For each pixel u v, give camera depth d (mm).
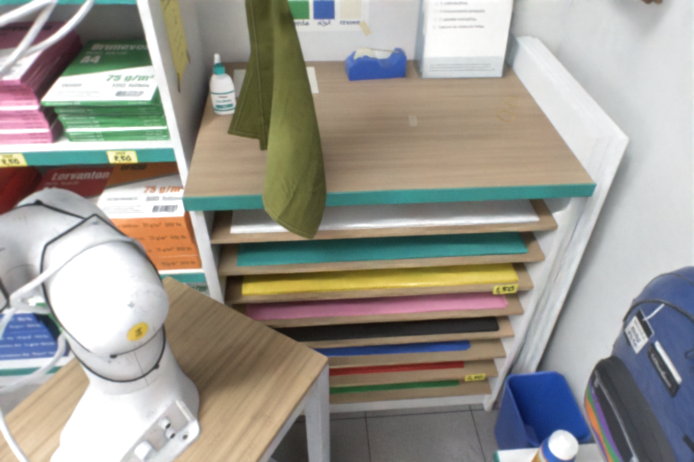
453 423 1603
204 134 1105
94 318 500
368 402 1595
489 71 1326
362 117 1173
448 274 1241
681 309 671
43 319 1469
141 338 537
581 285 1358
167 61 997
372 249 1165
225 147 1069
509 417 1417
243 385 854
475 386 1578
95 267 520
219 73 1103
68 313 510
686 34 950
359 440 1556
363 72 1295
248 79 793
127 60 1127
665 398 717
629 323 797
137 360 651
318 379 891
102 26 1279
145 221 1212
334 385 1464
